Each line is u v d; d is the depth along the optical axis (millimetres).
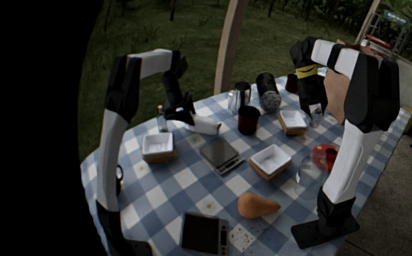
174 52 394
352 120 380
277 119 875
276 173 594
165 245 259
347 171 430
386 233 1494
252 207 441
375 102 368
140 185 313
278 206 518
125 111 204
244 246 393
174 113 477
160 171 394
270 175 578
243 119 672
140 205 275
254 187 553
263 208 472
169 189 378
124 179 276
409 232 1582
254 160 577
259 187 562
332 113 1105
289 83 1092
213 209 424
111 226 104
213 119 683
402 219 1682
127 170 302
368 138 402
